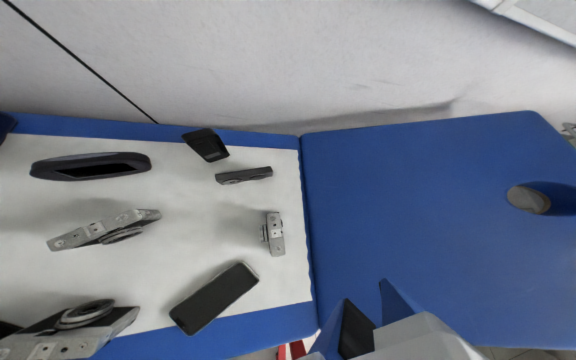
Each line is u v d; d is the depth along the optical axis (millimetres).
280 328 274
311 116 496
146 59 294
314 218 360
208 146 300
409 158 387
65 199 276
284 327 276
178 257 280
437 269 292
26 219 254
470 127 399
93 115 443
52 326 191
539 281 266
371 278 299
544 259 277
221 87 367
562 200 341
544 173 332
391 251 313
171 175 337
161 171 336
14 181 271
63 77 323
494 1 210
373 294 289
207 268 284
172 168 343
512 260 283
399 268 300
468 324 257
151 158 342
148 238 281
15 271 229
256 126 538
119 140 342
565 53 323
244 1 221
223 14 234
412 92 412
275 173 398
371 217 344
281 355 614
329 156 419
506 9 217
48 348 173
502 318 254
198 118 479
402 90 404
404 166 381
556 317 247
